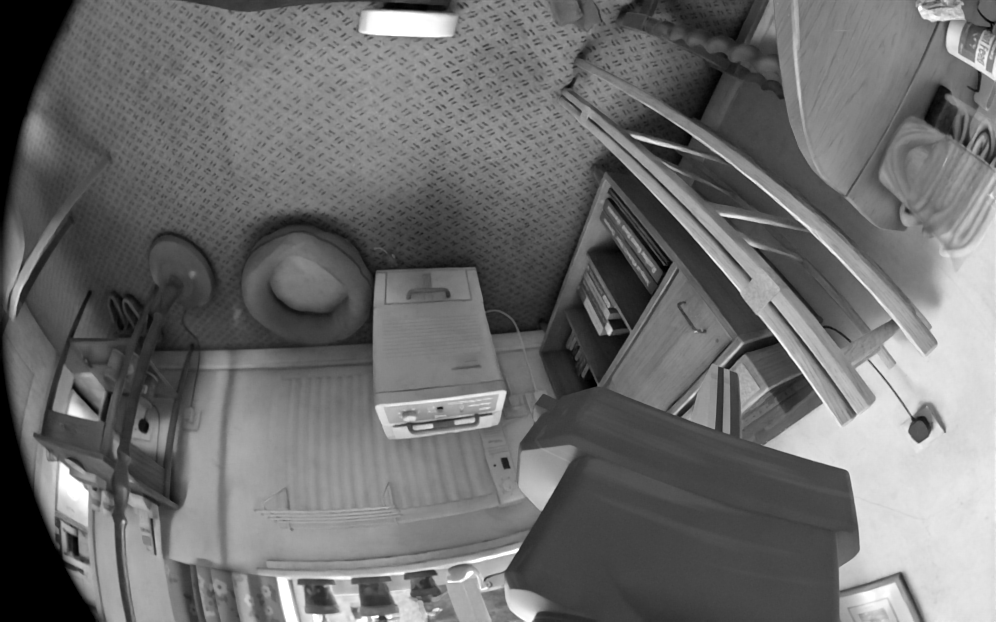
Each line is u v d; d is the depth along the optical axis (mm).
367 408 915
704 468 82
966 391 411
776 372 535
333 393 893
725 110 948
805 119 205
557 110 850
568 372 1363
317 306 888
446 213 939
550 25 669
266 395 826
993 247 362
